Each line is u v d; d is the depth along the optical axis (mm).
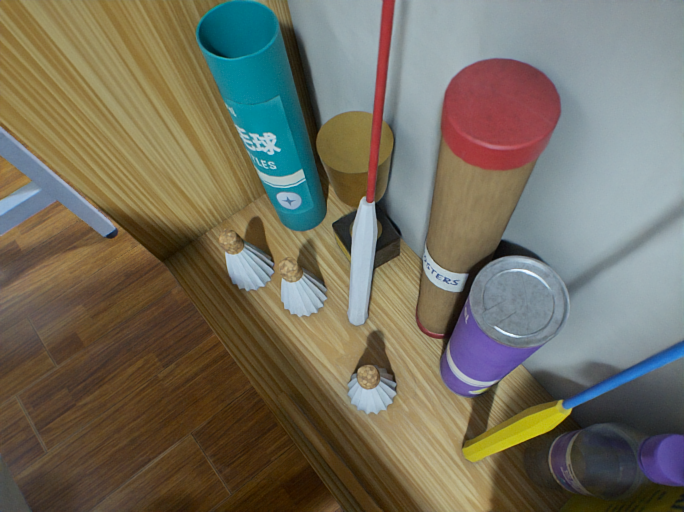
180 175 461
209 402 989
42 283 1092
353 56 361
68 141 362
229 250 460
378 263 520
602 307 306
